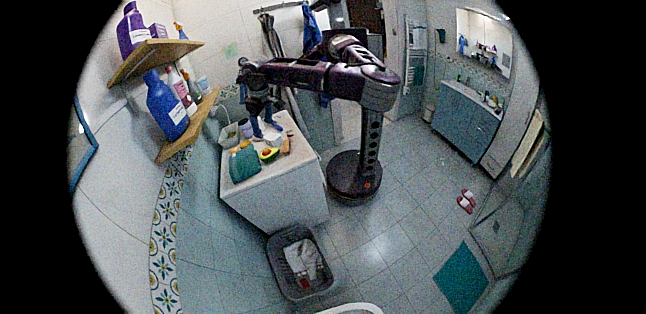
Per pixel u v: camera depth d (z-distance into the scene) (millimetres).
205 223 518
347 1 2122
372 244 1075
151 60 261
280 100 432
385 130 2025
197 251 376
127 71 161
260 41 930
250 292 496
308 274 990
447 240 847
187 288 221
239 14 712
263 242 1049
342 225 1262
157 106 291
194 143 683
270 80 341
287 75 309
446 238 865
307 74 289
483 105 787
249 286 526
